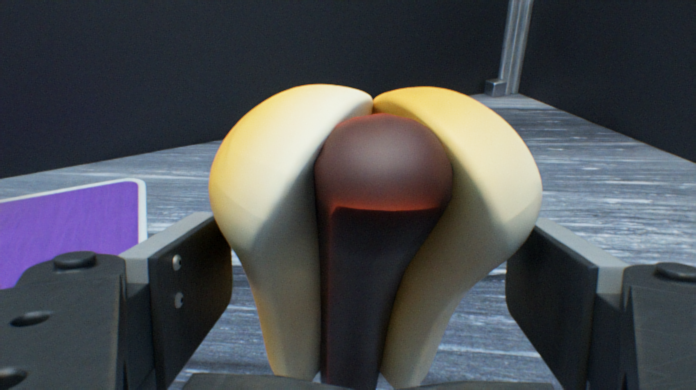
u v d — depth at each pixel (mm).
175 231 86
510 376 331
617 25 671
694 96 597
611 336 64
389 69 774
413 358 149
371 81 770
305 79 720
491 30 824
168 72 633
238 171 74
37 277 58
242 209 72
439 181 68
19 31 545
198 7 613
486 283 416
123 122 638
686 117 612
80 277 58
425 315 127
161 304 71
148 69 621
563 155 642
